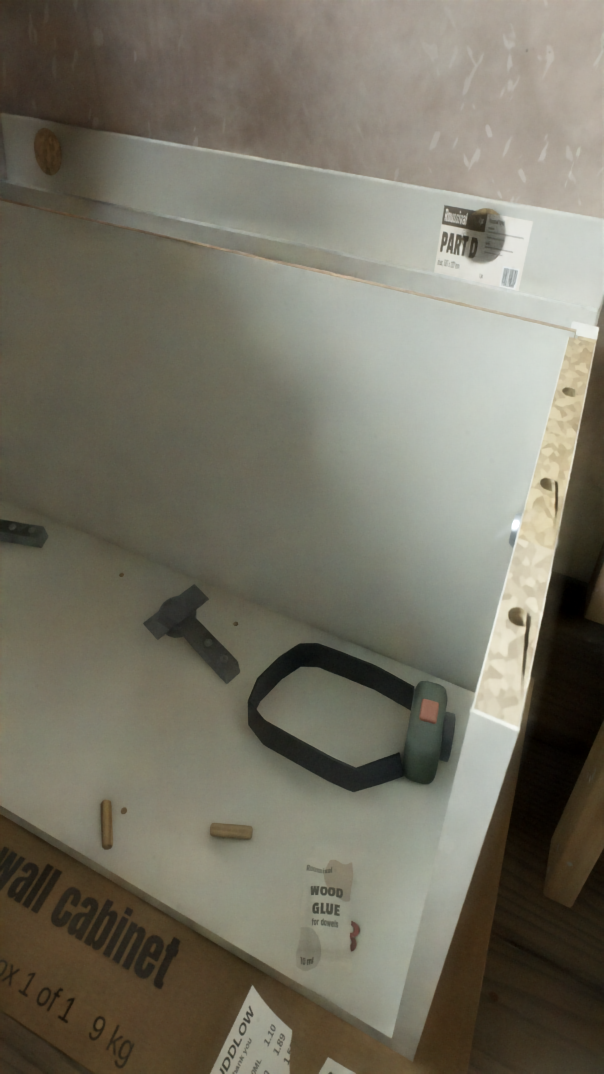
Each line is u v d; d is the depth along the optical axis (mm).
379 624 545
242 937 414
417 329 393
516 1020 404
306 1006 403
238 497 536
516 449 407
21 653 559
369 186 524
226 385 479
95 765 491
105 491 609
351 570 526
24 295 518
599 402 553
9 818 477
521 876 462
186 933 430
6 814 475
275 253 559
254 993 391
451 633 515
